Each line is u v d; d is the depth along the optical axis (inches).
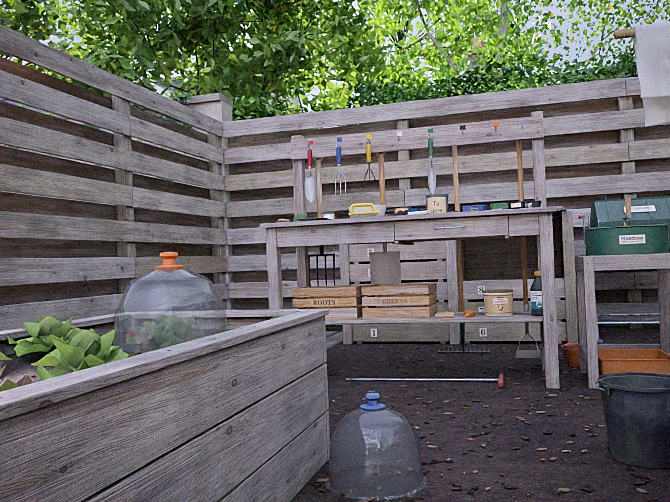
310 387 74.36
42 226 147.24
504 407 104.42
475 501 65.09
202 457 48.80
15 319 138.17
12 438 30.80
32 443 32.04
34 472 32.09
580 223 204.98
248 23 370.55
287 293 233.60
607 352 128.31
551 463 75.86
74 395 34.50
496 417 98.23
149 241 189.95
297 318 69.71
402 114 221.50
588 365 115.58
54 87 159.75
